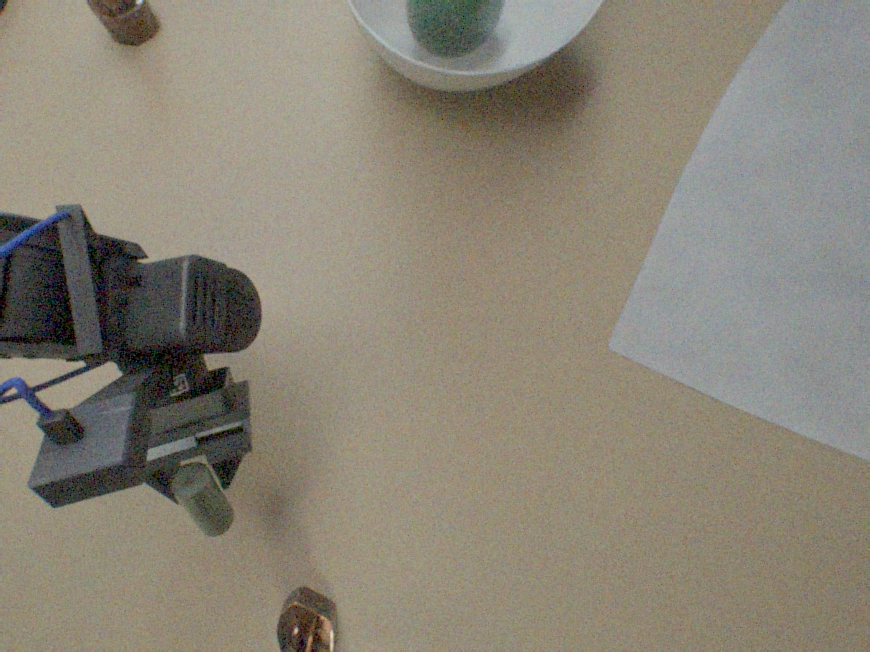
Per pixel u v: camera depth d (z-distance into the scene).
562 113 0.546
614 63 0.555
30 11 0.571
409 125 0.546
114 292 0.286
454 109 0.549
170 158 0.543
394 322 0.512
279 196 0.535
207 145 0.545
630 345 0.504
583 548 0.476
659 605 0.468
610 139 0.541
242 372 0.505
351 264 0.522
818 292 0.510
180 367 0.340
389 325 0.511
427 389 0.501
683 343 0.503
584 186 0.533
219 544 0.480
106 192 0.538
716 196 0.527
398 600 0.470
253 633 0.467
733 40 0.555
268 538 0.480
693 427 0.492
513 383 0.501
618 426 0.493
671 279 0.514
